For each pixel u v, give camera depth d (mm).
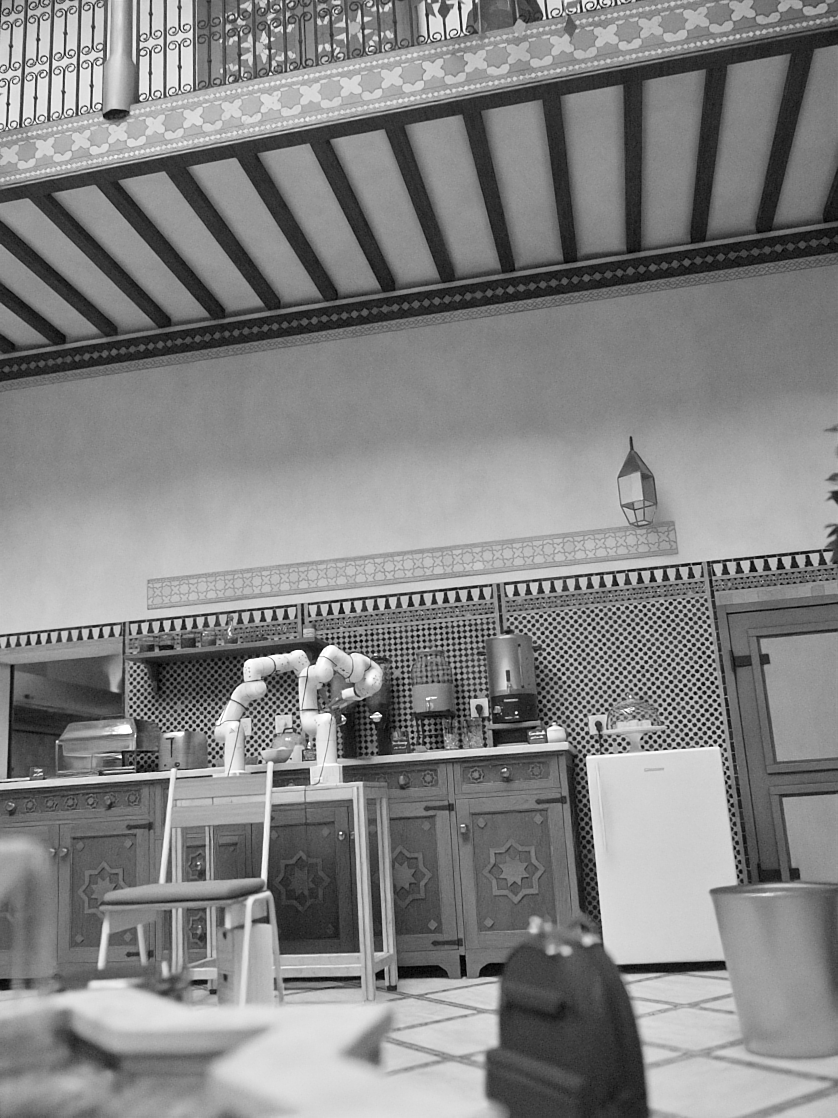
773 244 5007
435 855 4181
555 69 3897
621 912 3930
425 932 4121
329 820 4294
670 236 5113
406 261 5195
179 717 5092
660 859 3944
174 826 3343
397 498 5117
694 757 4002
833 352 4831
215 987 4036
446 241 5034
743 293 4986
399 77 4033
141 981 1819
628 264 5140
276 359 5433
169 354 5572
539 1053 1729
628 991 1683
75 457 5553
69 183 4310
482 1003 3503
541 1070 1671
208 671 5115
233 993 2893
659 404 4948
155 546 5334
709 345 4963
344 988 3991
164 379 5547
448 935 4092
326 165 4307
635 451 4746
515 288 5238
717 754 3987
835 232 4956
